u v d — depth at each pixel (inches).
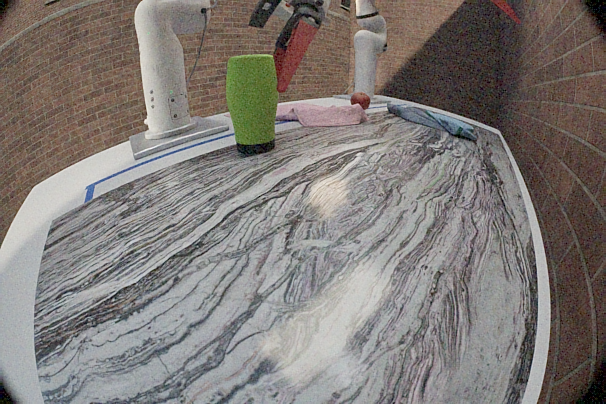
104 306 3.61
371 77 31.36
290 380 2.96
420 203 7.69
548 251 7.65
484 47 64.47
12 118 19.79
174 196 8.08
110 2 30.89
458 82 86.04
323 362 3.26
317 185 8.79
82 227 6.03
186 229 6.41
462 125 19.24
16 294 2.25
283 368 3.17
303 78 109.59
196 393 2.52
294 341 3.66
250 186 8.72
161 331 3.50
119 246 5.48
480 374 2.28
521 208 7.19
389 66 111.81
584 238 3.69
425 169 10.42
